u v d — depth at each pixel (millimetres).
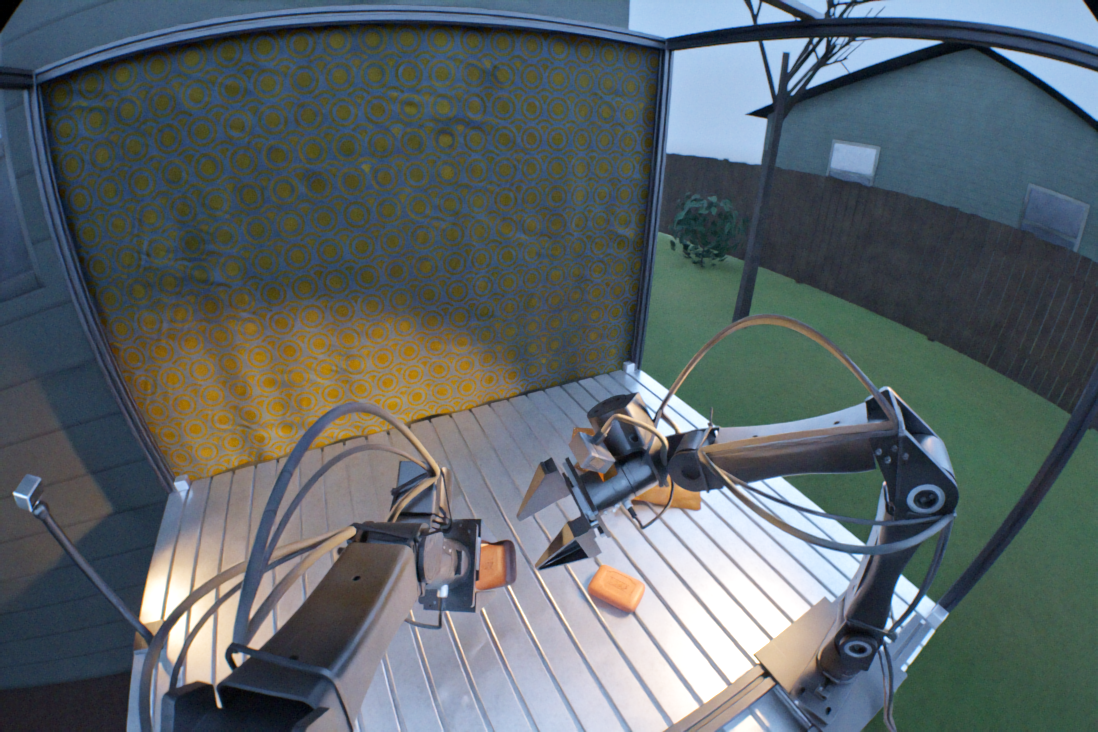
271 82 642
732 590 725
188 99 582
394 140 804
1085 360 3080
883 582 418
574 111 939
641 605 706
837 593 702
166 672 523
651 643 646
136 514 977
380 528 341
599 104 961
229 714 158
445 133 842
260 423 941
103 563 971
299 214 787
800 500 911
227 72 597
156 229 659
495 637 654
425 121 813
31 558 826
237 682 164
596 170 1047
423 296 1004
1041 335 3532
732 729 521
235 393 885
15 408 688
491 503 906
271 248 787
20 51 389
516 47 811
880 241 5178
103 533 940
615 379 1363
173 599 640
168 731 129
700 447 497
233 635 180
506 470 1013
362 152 784
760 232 4388
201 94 590
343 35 658
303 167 749
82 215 567
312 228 813
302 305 873
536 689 583
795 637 594
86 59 427
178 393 812
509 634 659
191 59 550
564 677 599
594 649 639
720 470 439
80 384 772
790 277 6697
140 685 175
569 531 510
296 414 981
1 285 596
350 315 932
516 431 1122
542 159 971
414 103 785
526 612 694
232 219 728
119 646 1105
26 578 830
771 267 6987
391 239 901
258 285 811
